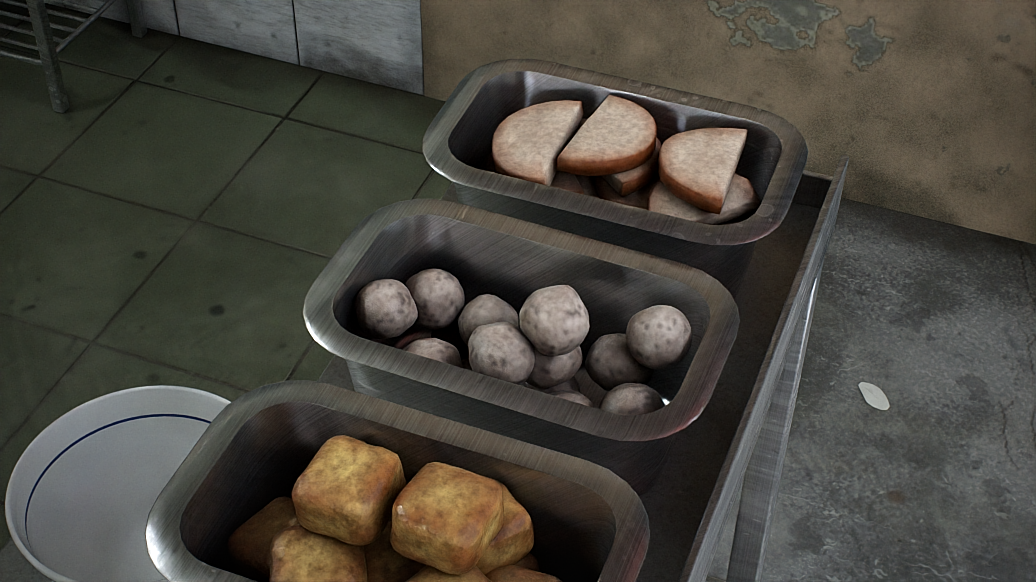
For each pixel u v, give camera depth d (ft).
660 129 2.455
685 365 2.164
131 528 3.381
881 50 7.471
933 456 6.800
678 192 2.254
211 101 8.733
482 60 8.454
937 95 7.521
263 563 1.833
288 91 8.811
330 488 1.750
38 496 3.309
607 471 1.852
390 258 2.222
